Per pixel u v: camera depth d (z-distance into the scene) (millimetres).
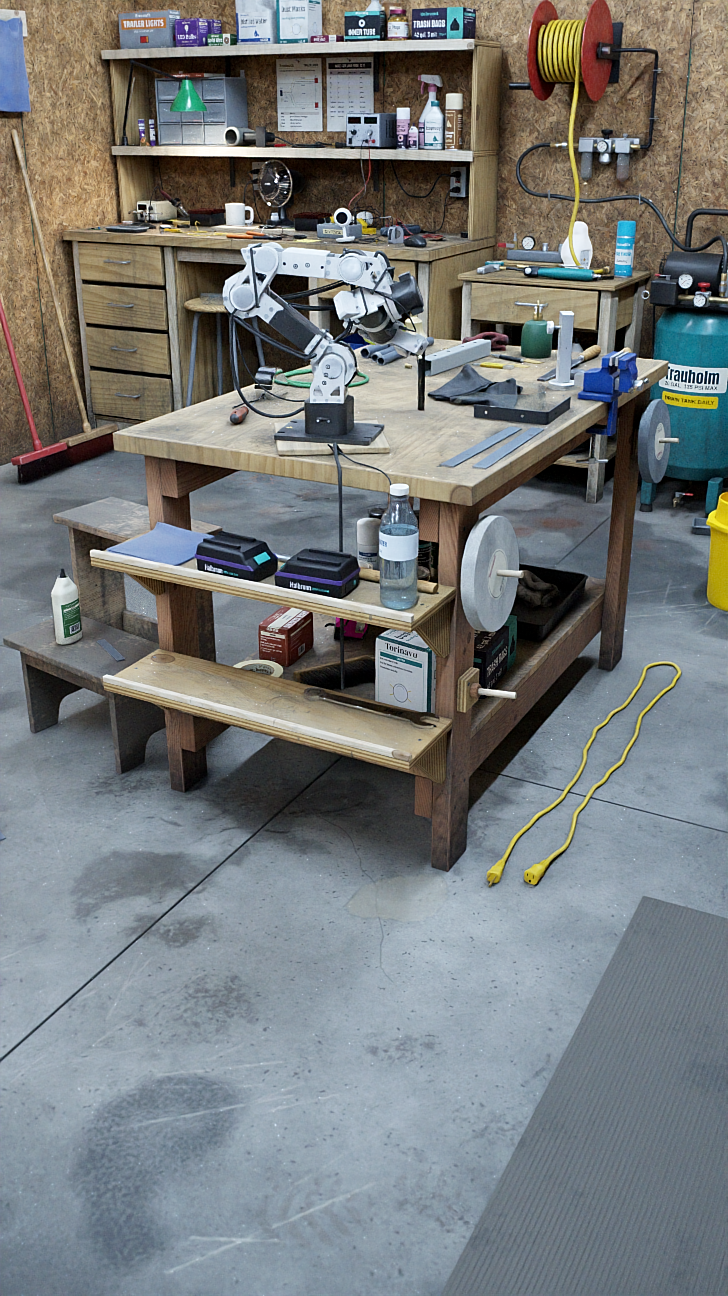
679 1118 1770
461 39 4267
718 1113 1779
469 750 2322
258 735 2861
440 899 2272
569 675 3160
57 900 2267
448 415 2415
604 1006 1996
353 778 2680
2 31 4423
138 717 2691
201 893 2289
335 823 2512
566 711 2973
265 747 2808
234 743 2826
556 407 2378
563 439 2336
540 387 2655
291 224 4990
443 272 4419
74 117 4959
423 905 2255
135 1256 1558
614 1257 1553
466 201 4769
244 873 2349
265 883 2319
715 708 2987
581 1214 1616
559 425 2341
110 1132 1751
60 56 4820
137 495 4609
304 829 2492
